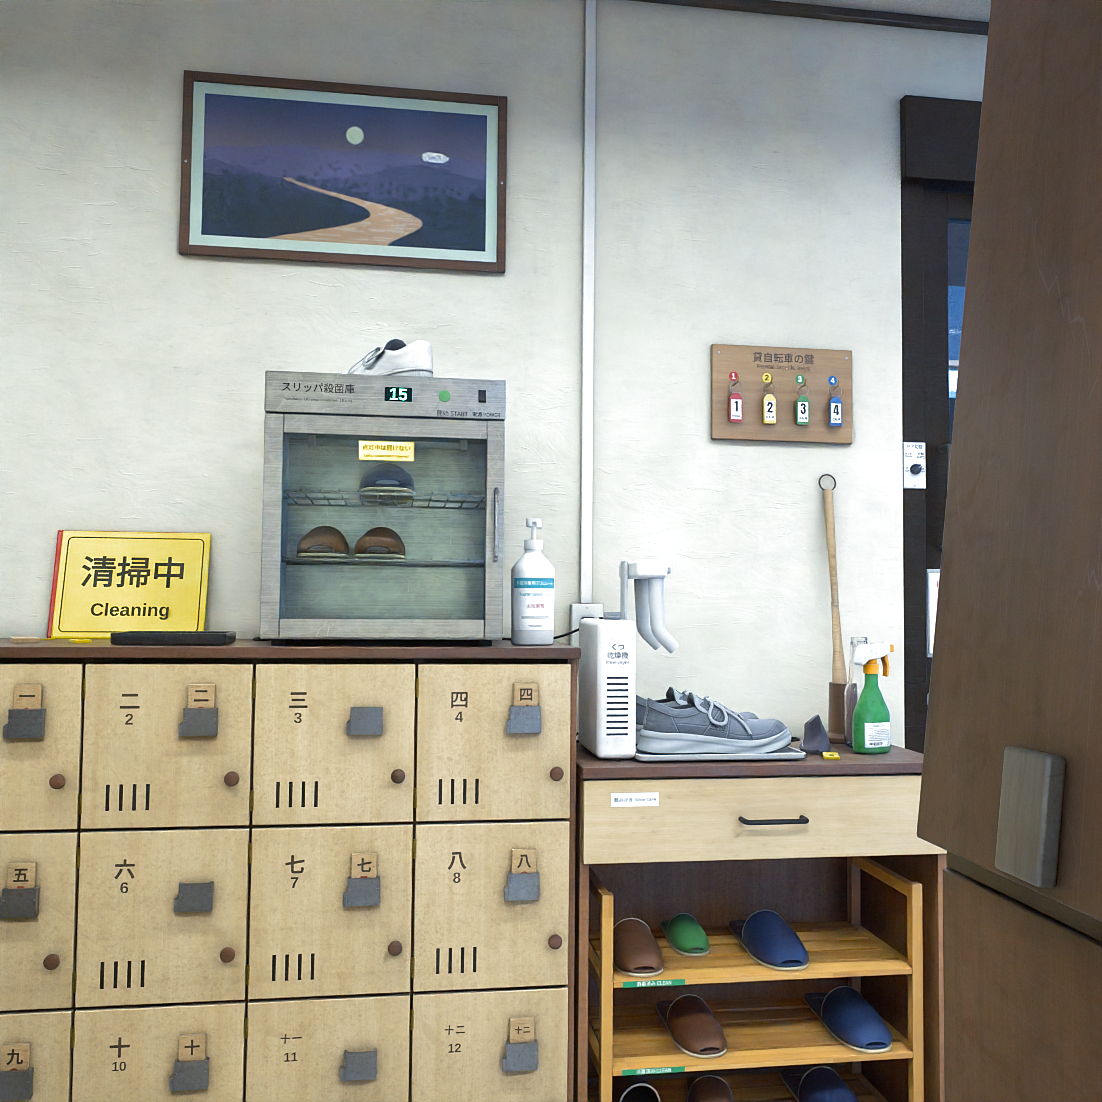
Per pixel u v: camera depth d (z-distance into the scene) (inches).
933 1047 79.39
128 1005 70.06
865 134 97.01
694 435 93.15
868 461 95.53
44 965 67.88
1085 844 25.08
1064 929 27.05
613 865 89.39
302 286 88.55
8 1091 67.61
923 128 96.85
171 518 86.05
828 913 92.07
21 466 84.49
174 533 85.70
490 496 75.68
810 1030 82.49
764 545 93.65
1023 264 30.82
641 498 92.14
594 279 92.44
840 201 96.32
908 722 95.12
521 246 91.58
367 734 72.13
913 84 97.99
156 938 69.91
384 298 89.56
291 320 88.28
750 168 95.14
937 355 98.29
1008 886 29.78
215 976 70.36
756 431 93.46
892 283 96.71
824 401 94.57
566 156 92.58
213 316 87.33
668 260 93.55
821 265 95.74
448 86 91.27
